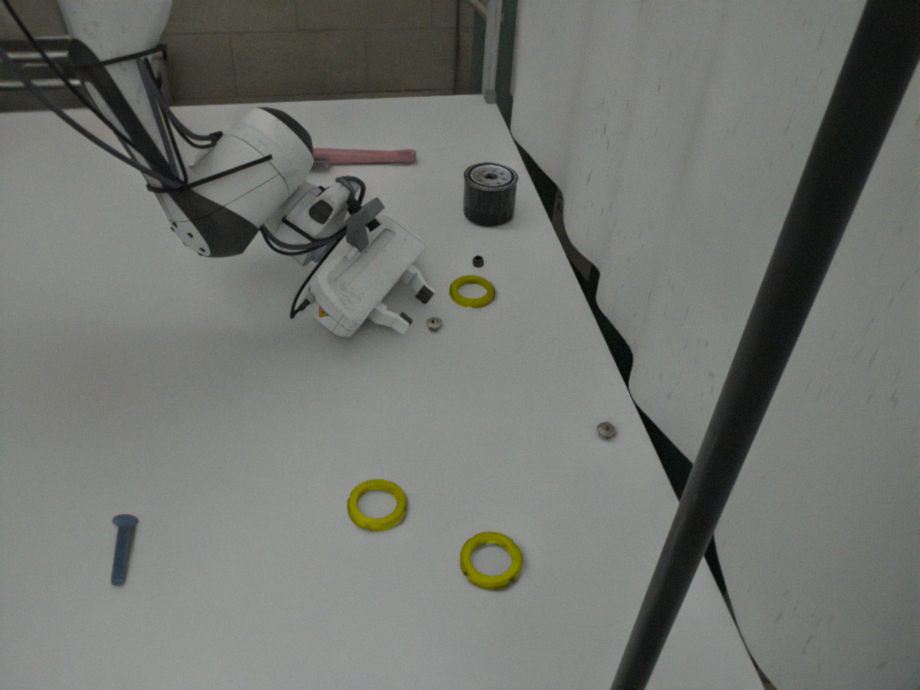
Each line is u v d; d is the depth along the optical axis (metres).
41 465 0.851
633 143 0.922
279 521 0.815
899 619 0.567
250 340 1.004
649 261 0.941
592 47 1.033
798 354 0.646
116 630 0.724
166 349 0.985
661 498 0.859
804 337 0.637
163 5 0.781
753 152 0.691
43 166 1.266
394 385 0.960
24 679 0.689
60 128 1.352
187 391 0.937
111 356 0.972
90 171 1.262
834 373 0.591
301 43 2.481
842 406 0.581
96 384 0.938
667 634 0.424
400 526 0.818
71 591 0.749
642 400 0.944
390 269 1.022
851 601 0.605
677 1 0.796
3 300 1.036
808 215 0.253
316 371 0.970
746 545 0.741
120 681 0.692
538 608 0.759
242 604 0.748
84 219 1.170
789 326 0.280
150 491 0.834
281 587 0.763
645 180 0.915
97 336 0.996
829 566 0.615
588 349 1.021
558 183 1.291
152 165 0.826
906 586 0.554
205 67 2.477
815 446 0.618
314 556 0.788
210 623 0.733
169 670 0.700
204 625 0.732
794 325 0.280
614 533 0.824
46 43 2.204
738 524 0.759
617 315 1.042
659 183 0.890
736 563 0.763
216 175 0.850
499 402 0.948
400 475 0.864
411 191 1.265
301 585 0.765
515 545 0.797
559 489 0.861
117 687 0.688
